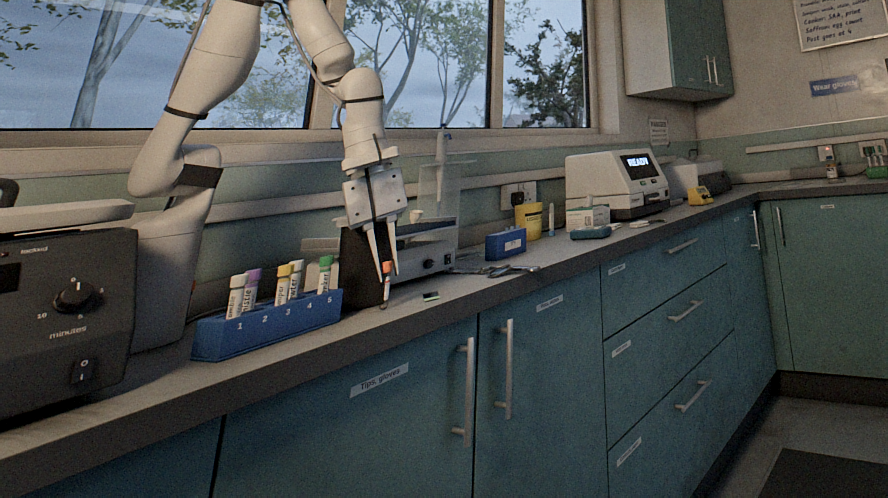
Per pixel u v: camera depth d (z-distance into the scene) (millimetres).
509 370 959
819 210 2257
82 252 627
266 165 1177
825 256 2200
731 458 1792
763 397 2135
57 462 491
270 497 649
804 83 3004
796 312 2201
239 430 638
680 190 2356
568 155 2115
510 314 1037
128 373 679
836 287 2150
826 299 2157
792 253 2267
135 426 539
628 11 2733
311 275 1038
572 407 1125
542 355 1085
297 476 678
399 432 801
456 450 874
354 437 746
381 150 908
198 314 1006
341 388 745
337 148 1323
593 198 1830
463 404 904
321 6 992
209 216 1054
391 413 797
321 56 950
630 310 1385
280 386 654
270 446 660
